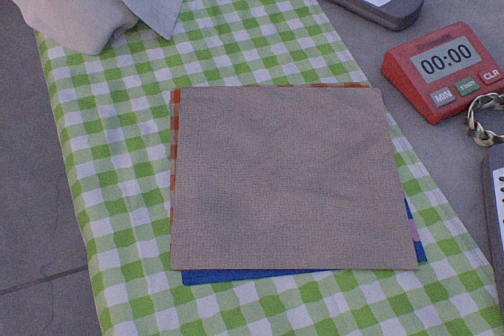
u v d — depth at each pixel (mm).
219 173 504
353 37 616
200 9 632
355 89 567
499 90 564
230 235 469
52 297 1237
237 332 427
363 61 596
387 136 535
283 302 441
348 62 593
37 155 1448
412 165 521
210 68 581
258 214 481
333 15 636
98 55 586
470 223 489
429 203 497
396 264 460
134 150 519
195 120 537
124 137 527
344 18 633
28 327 1199
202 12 629
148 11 593
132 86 563
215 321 431
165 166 510
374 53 603
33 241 1311
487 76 561
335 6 644
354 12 637
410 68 554
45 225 1335
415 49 564
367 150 524
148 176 503
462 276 460
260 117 542
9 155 1445
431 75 554
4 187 1391
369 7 620
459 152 532
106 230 470
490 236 474
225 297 442
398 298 447
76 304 1230
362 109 553
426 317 439
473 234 483
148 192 494
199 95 555
